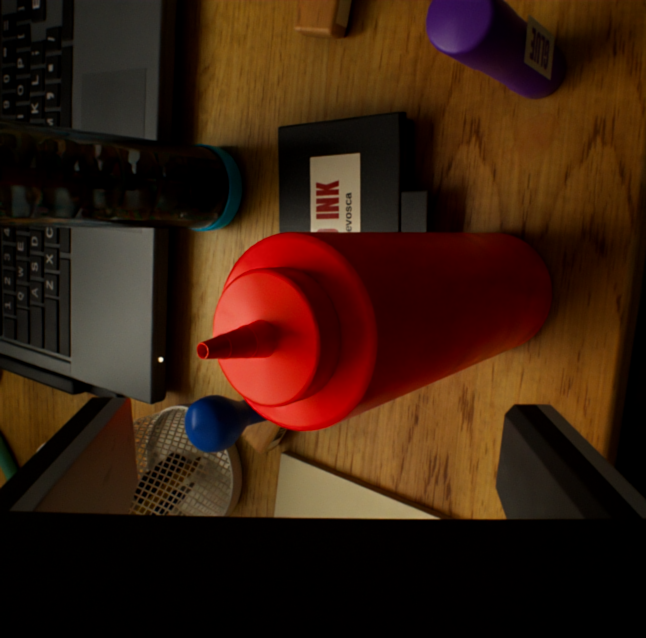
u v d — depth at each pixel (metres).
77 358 0.462
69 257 0.460
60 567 0.055
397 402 0.345
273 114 0.373
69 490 0.095
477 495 0.324
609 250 0.279
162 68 0.390
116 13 0.405
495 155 0.303
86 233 0.442
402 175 0.319
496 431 0.315
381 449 0.353
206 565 0.056
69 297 0.462
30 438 0.550
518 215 0.300
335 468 0.372
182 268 0.426
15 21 0.471
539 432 0.112
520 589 0.054
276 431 0.374
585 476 0.096
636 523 0.063
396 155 0.311
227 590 0.053
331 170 0.332
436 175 0.320
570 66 0.280
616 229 0.276
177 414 0.411
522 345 0.304
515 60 0.240
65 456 0.098
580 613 0.052
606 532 0.062
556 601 0.053
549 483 0.101
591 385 0.288
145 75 0.395
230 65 0.387
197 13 0.398
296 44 0.359
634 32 0.265
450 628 0.050
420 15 0.317
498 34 0.217
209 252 0.411
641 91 0.266
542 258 0.295
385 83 0.331
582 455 0.103
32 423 0.546
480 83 0.304
